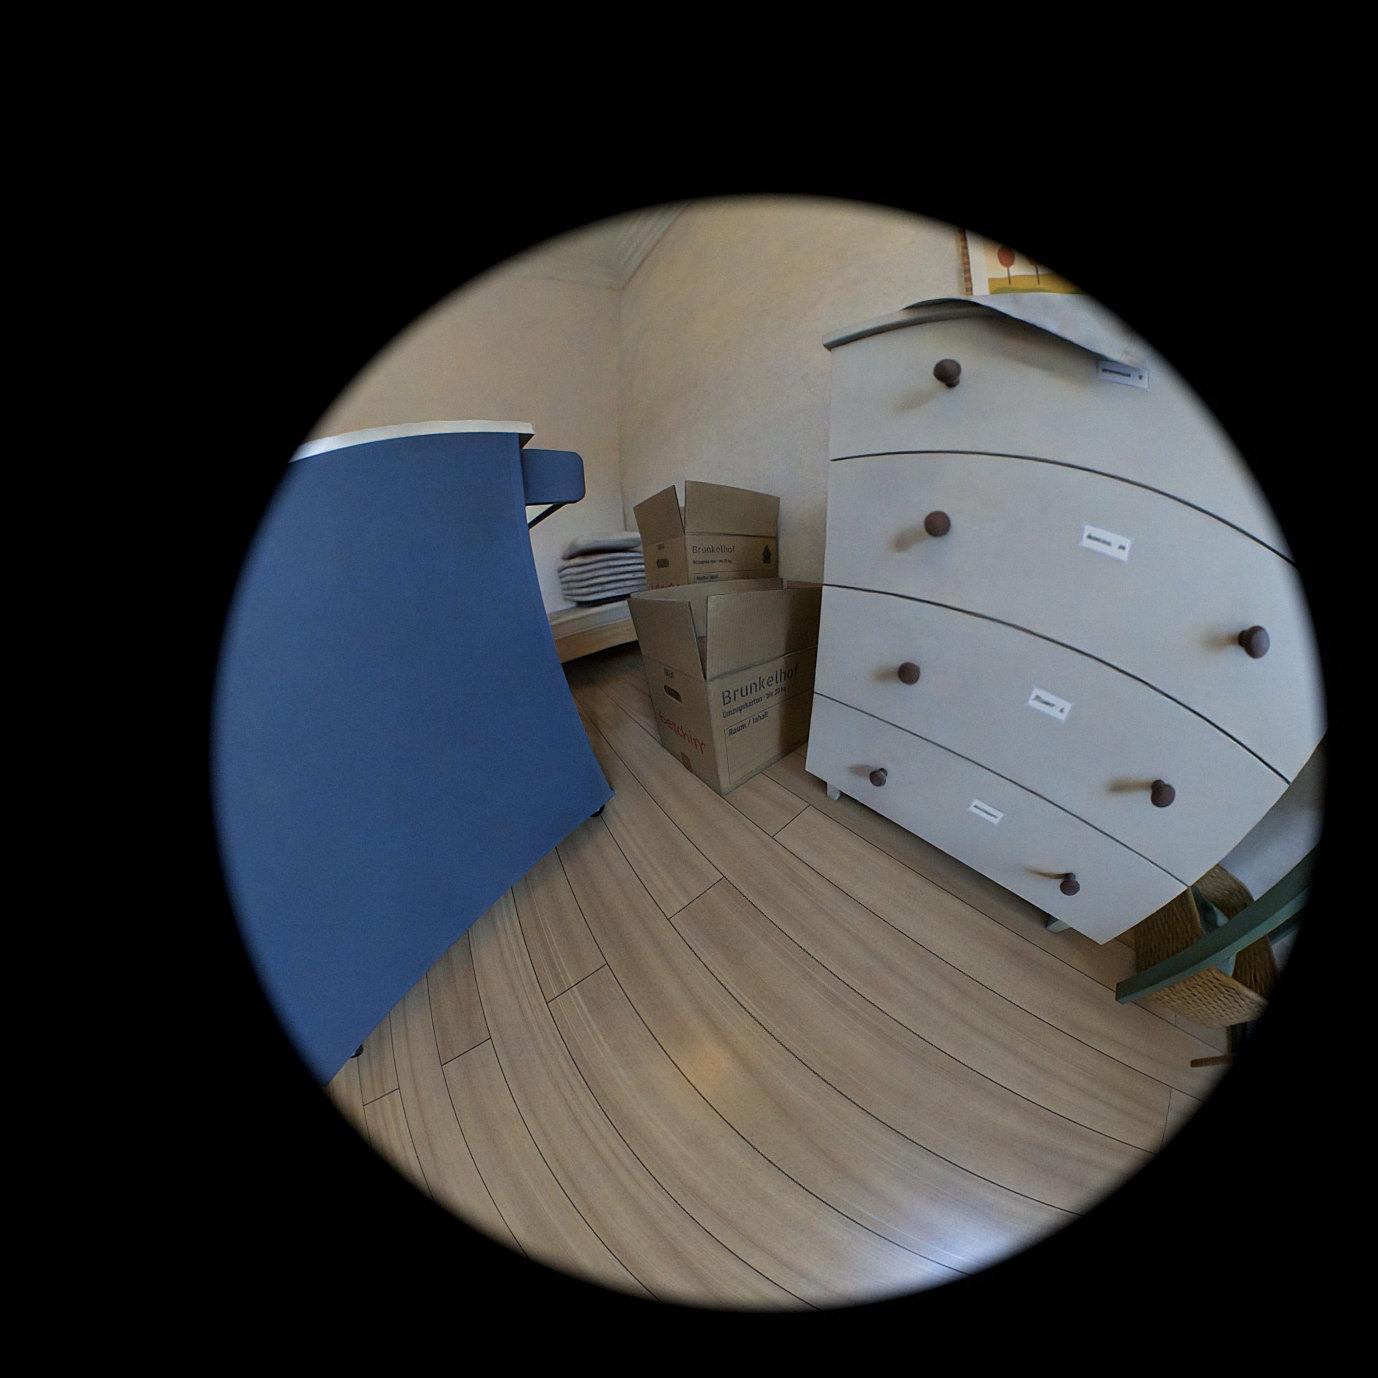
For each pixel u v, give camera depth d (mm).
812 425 578
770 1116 212
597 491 1342
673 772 811
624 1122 180
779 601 536
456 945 325
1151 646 136
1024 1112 136
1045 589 207
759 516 777
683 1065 267
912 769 458
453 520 174
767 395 577
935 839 478
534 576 317
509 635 318
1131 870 206
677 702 666
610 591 1250
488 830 353
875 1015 329
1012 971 338
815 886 533
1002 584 242
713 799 727
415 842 233
